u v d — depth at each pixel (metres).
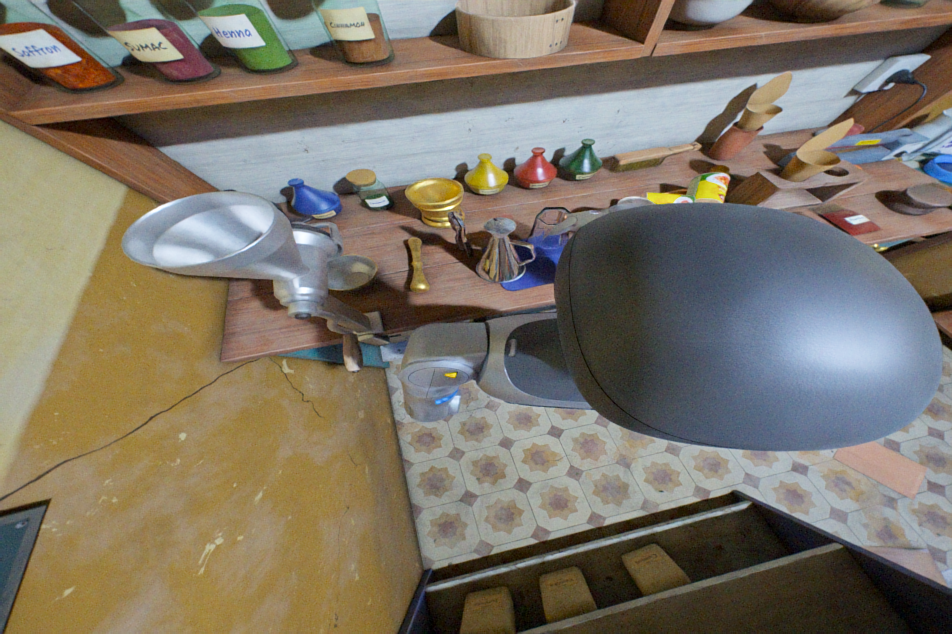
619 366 0.088
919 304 0.075
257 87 0.394
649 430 0.092
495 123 0.664
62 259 0.381
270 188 0.715
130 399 0.392
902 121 0.770
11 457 0.285
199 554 0.398
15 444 0.290
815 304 0.070
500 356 0.253
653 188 0.770
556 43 0.420
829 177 0.632
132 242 0.270
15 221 0.353
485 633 0.711
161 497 0.383
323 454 0.712
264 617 0.445
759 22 0.482
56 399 0.328
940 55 0.682
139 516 0.356
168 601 0.351
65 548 0.294
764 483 1.066
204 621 0.376
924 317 0.073
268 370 0.648
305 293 0.375
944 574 0.930
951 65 0.674
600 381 0.095
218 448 0.478
